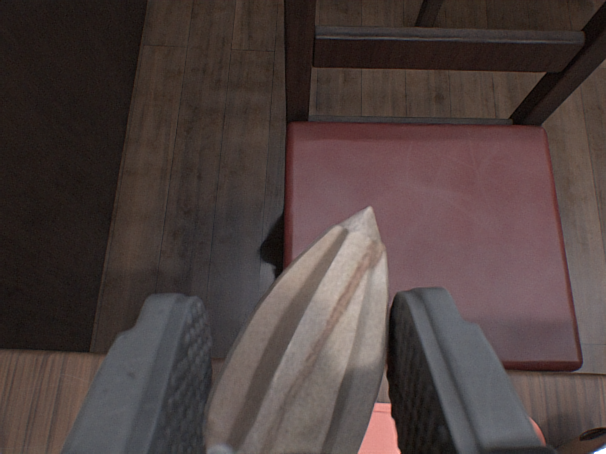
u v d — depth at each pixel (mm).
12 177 754
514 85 1302
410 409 98
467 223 673
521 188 690
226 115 1253
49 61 847
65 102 911
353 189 683
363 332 110
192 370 102
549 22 1366
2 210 732
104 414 77
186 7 1349
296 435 104
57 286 912
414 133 712
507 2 1383
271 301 113
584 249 1171
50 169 867
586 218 1194
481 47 581
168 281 1121
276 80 1287
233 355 112
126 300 1106
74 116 949
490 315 636
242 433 104
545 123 1270
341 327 106
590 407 342
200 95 1268
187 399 95
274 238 1159
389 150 703
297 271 114
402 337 105
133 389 81
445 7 1372
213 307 1106
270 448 103
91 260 1059
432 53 592
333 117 761
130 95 1251
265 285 1125
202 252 1144
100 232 1100
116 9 1134
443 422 78
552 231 672
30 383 337
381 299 113
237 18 1342
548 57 598
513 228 672
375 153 701
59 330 928
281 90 1279
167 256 1139
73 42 931
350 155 699
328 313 108
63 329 944
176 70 1288
